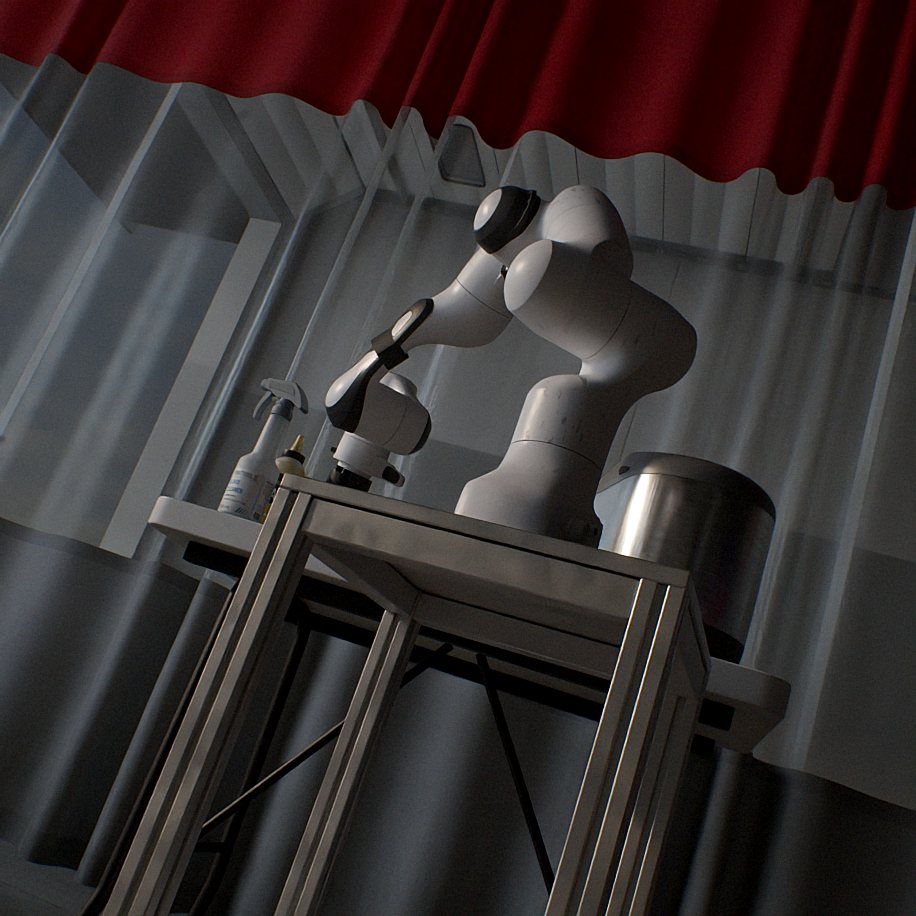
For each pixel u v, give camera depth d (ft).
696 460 4.629
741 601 4.483
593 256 3.755
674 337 3.805
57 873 7.570
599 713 5.602
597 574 2.832
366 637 5.997
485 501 3.243
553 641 3.966
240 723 3.066
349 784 3.962
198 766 2.931
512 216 4.548
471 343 5.131
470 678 5.800
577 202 4.287
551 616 3.783
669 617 2.723
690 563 4.419
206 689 3.020
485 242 4.662
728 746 5.526
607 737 2.645
